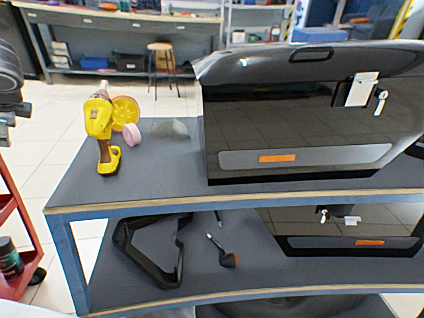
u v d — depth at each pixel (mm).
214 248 997
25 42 3681
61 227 635
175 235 1041
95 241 1600
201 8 4156
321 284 908
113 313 831
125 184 675
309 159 677
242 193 663
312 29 2657
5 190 1968
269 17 4349
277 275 921
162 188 666
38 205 1845
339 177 726
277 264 956
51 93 3576
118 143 848
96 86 3923
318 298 1119
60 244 662
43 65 3709
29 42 3772
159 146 842
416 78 604
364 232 940
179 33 3681
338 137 656
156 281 861
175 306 863
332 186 702
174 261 947
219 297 872
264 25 4396
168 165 753
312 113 610
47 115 3018
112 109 638
